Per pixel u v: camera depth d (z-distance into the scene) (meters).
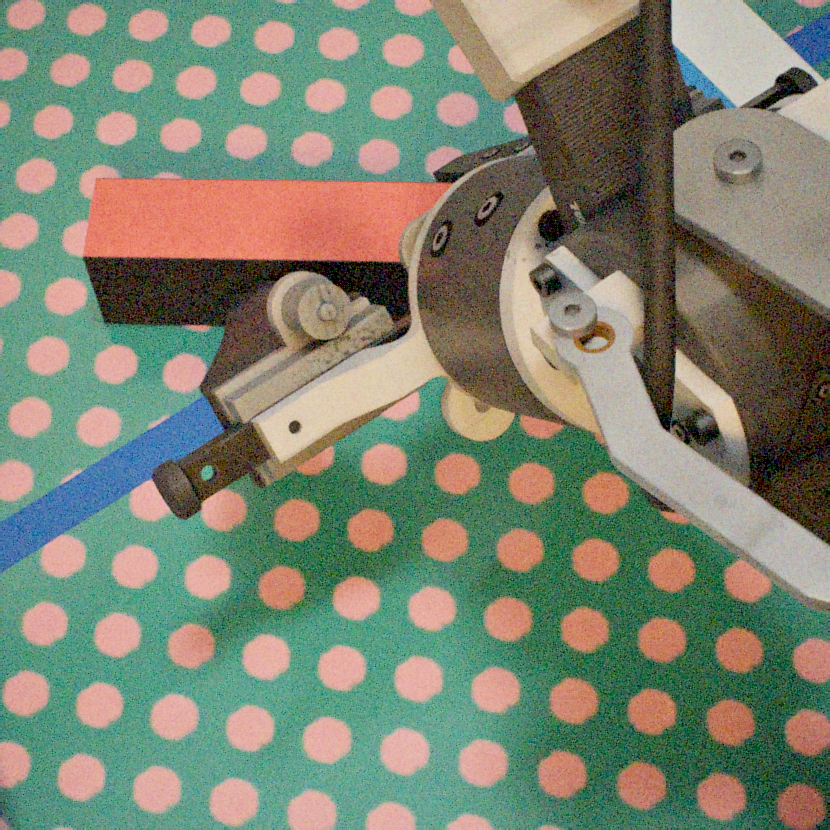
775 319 0.361
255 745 0.522
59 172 0.609
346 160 0.605
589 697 0.524
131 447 0.564
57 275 0.592
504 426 0.480
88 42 0.631
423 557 0.544
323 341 0.478
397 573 0.542
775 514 0.332
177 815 0.515
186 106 0.617
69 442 0.566
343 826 0.511
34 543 0.552
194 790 0.518
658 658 0.527
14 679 0.534
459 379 0.464
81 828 0.514
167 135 0.613
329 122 0.612
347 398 0.468
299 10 0.632
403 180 0.600
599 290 0.369
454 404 0.475
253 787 0.517
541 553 0.543
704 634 0.530
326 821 0.512
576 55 0.380
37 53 0.630
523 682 0.526
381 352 0.467
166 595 0.543
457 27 0.383
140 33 0.632
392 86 0.617
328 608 0.539
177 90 0.620
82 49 0.630
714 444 0.366
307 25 0.629
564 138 0.383
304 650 0.534
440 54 0.621
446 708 0.524
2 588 0.547
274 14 0.632
